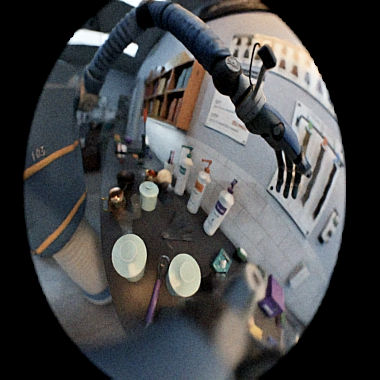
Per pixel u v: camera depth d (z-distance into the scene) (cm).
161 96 70.0
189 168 53.4
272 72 14.0
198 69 38.1
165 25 7.4
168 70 53.0
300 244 14.4
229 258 34.4
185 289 16.6
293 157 8.9
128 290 15.7
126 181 47.8
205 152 54.1
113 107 248.1
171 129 76.8
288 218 21.5
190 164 52.1
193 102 51.7
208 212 57.5
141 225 33.8
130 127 213.5
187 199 62.4
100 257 37.6
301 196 15.7
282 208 24.3
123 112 295.1
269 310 12.6
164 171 57.0
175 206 51.9
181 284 17.2
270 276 22.3
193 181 64.5
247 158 36.6
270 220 29.2
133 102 189.9
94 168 152.7
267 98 21.8
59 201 10.2
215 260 32.2
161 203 48.8
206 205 58.2
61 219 10.6
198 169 59.9
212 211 42.2
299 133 12.9
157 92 72.0
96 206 100.7
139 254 18.5
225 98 38.2
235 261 36.6
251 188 36.2
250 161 35.7
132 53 108.8
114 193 26.9
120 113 267.3
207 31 6.2
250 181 36.3
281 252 23.0
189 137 62.2
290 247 19.1
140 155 64.7
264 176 31.1
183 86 45.6
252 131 16.2
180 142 69.9
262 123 11.8
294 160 9.0
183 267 19.6
